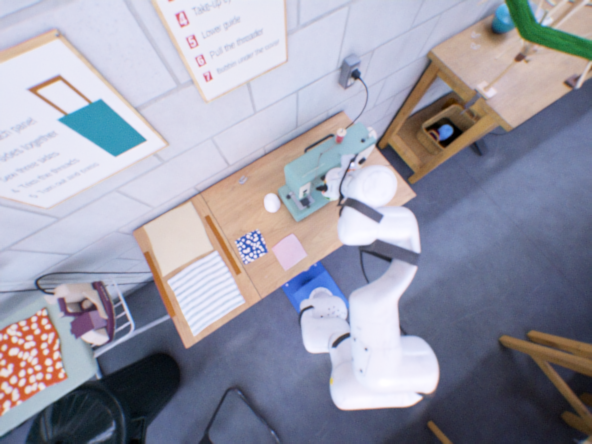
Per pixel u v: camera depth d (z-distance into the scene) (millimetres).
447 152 1340
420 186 1770
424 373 308
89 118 474
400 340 346
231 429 1374
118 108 490
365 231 338
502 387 1411
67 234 737
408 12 757
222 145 797
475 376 1429
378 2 651
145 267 1337
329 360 1463
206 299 846
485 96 958
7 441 1374
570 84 970
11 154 449
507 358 1452
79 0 337
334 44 693
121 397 966
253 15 484
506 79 995
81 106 447
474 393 1405
